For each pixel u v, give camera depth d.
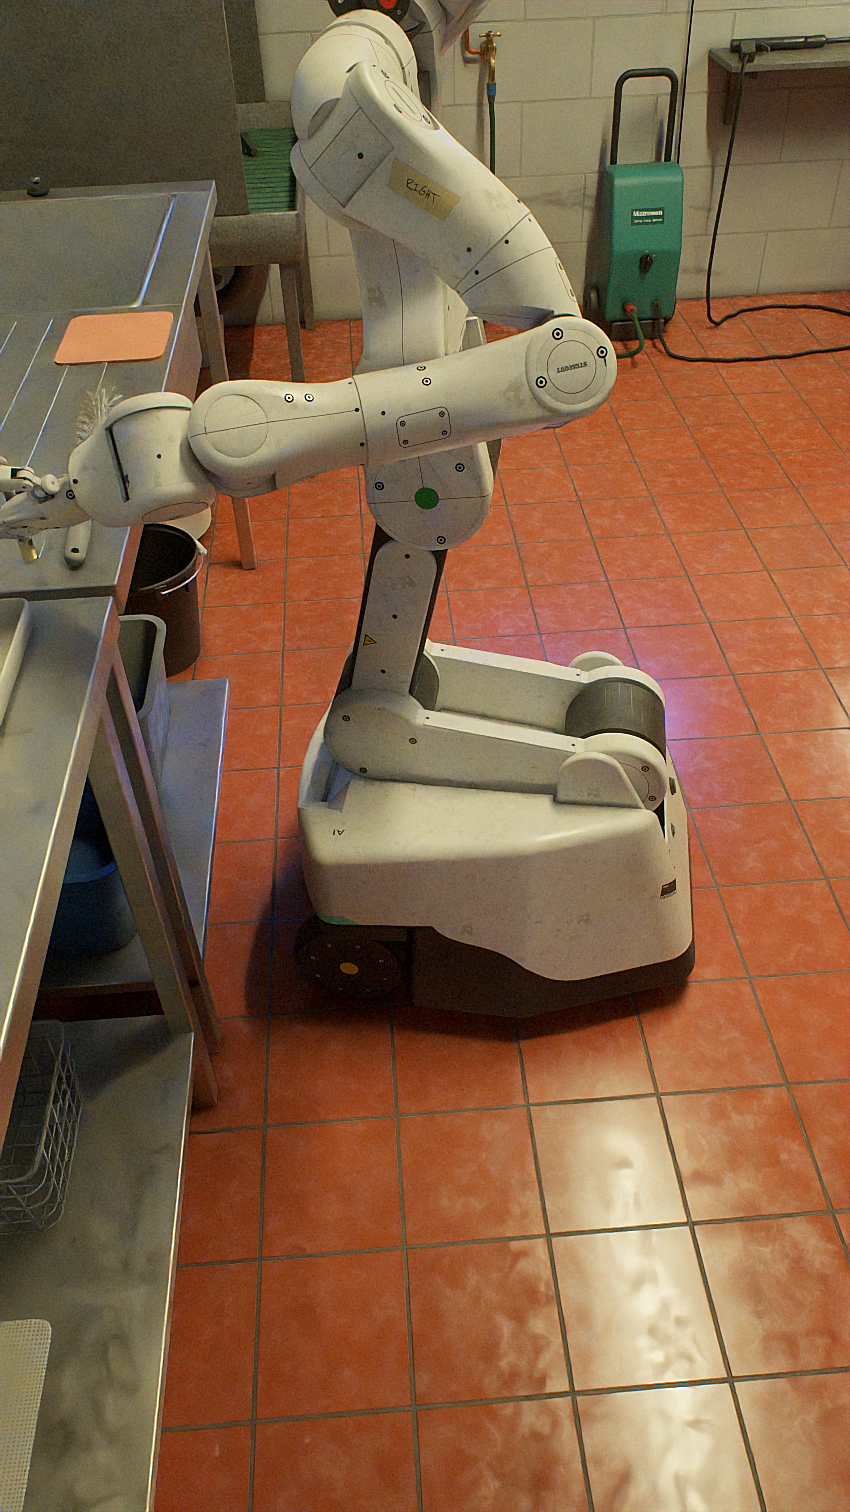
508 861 1.573
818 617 2.588
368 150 0.934
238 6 3.376
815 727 2.300
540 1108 1.674
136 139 2.546
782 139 3.761
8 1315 1.280
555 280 0.968
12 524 1.037
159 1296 1.291
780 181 3.850
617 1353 1.414
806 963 1.856
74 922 1.607
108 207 2.196
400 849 1.568
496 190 0.950
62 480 1.007
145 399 0.942
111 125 2.524
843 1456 1.322
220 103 2.510
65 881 1.525
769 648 2.506
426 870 1.579
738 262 4.025
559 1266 1.498
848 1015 1.778
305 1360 1.420
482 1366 1.408
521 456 3.228
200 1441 1.355
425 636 1.550
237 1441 1.354
